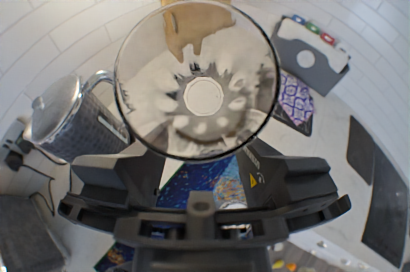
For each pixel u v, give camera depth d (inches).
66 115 5.64
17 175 7.03
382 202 12.02
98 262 8.71
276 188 2.35
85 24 7.80
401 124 12.11
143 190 2.98
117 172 2.00
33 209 7.93
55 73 8.06
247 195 3.79
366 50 11.59
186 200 12.60
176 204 12.37
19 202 6.46
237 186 13.39
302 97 17.77
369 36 9.79
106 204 2.15
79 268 7.77
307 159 2.16
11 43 2.99
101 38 10.20
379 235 9.62
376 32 8.50
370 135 17.64
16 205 5.82
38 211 8.48
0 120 4.32
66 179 11.96
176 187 13.05
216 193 13.05
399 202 11.53
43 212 9.18
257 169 3.15
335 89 20.60
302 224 2.28
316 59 16.40
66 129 5.89
